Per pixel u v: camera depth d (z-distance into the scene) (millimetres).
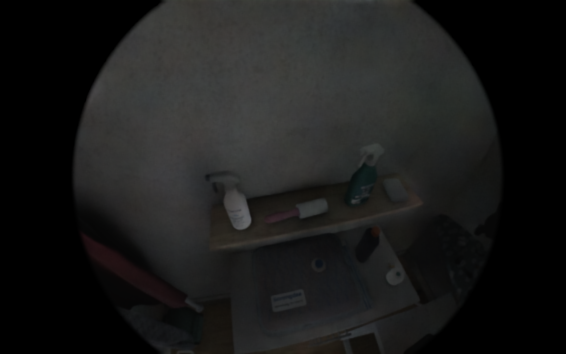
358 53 442
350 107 546
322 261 777
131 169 526
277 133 555
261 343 693
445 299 762
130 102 403
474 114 668
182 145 515
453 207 1170
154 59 358
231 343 1277
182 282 1163
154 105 424
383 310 765
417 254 1567
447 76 527
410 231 1385
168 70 381
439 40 440
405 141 692
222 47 377
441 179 954
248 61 409
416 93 553
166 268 990
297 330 728
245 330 727
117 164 502
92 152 454
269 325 636
